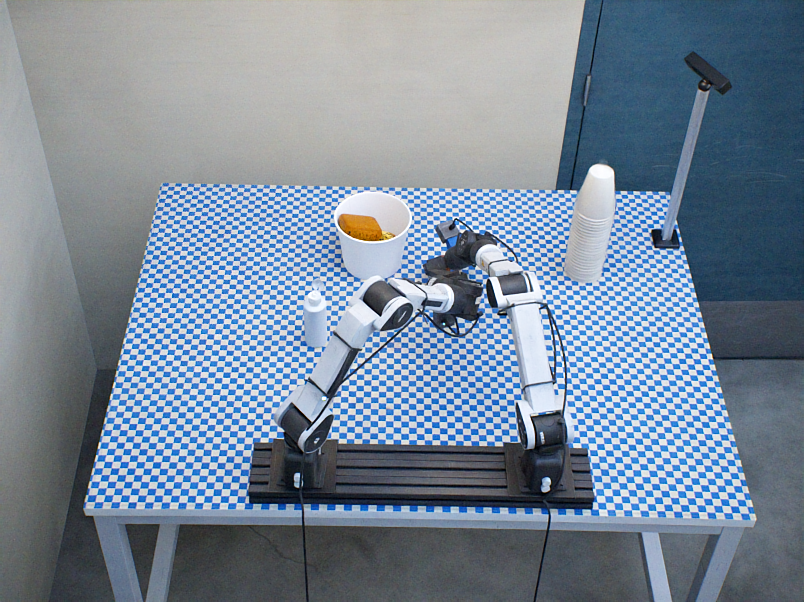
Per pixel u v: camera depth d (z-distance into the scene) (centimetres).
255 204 290.0
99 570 313.2
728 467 234.2
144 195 315.5
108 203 317.1
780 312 356.3
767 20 284.3
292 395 218.0
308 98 295.0
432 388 247.5
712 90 298.0
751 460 343.2
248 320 261.0
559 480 216.0
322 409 209.9
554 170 314.3
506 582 312.3
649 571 290.4
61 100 293.2
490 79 292.9
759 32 286.6
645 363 253.8
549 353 255.4
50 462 307.8
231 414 241.5
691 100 299.9
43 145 302.8
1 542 265.4
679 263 277.0
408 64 288.9
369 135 303.8
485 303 266.2
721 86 244.3
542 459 218.0
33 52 283.3
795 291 350.3
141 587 309.7
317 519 228.8
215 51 284.5
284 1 275.6
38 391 296.3
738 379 365.7
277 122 299.9
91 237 325.5
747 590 312.5
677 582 313.6
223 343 255.9
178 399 244.2
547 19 281.5
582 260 267.3
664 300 267.9
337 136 303.7
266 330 258.9
